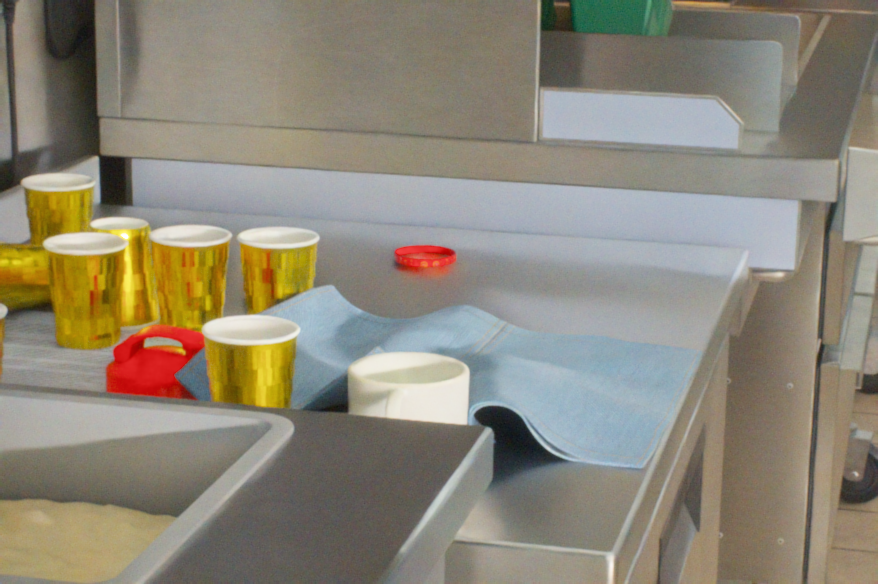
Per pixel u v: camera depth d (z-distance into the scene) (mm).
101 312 1907
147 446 1409
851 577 3541
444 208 2502
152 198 2588
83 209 2182
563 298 2134
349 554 1162
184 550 1164
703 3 3904
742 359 3037
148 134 2556
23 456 1432
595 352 1929
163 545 1160
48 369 1853
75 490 1427
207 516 1213
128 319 1981
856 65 3132
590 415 1710
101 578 1299
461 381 1630
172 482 1409
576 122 2444
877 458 3855
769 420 3049
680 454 1800
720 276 2238
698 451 1933
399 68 2463
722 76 2544
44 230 2176
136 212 2502
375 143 2491
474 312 1993
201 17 2505
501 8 2417
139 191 2589
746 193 2401
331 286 2037
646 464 1630
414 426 1389
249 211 2562
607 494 1561
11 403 1427
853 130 2614
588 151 2433
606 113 2433
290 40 2486
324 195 2534
